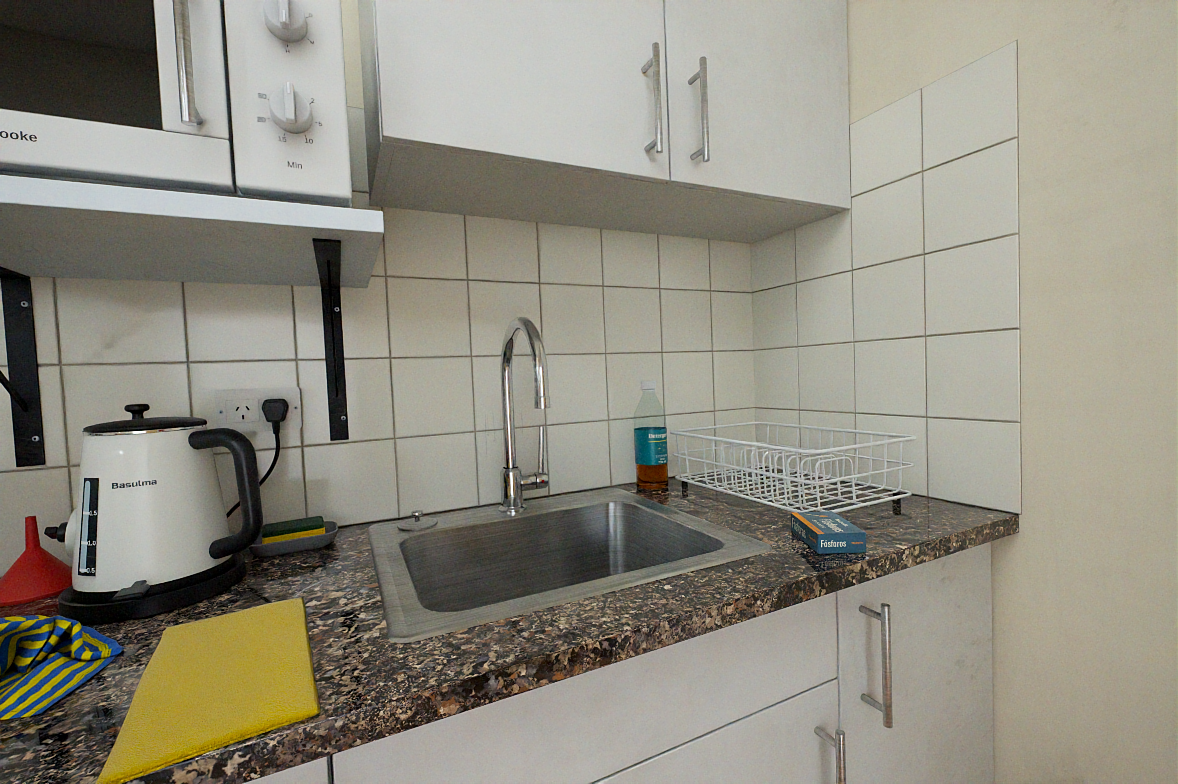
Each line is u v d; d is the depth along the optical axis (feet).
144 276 2.563
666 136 2.895
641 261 3.979
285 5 1.759
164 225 1.787
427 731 1.557
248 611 1.926
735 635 2.088
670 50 2.898
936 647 2.697
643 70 2.805
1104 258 2.432
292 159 1.868
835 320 3.744
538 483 3.313
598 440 3.840
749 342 4.475
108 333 2.599
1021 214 2.714
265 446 2.905
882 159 3.361
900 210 3.274
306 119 1.826
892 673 2.539
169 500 2.048
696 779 2.012
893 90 3.286
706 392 4.276
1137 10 2.291
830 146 3.479
